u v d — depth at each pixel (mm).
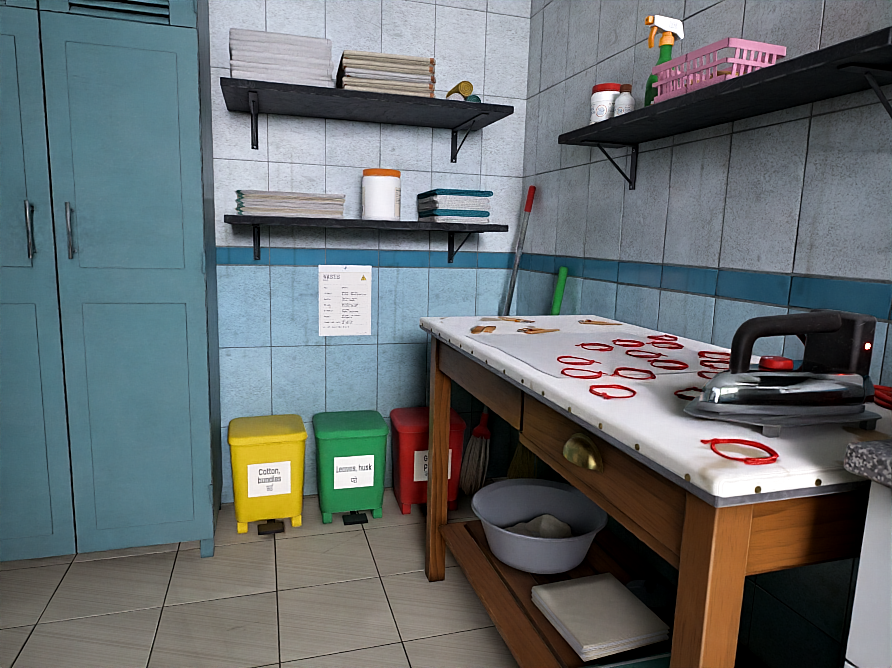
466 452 2414
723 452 665
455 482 2223
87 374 1673
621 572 1537
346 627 1569
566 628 1261
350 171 2206
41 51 1534
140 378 1715
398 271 2318
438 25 2215
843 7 1072
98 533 1750
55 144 1568
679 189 1502
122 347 1688
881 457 556
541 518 1683
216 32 2009
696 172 1442
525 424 1116
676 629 703
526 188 2370
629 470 799
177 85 1627
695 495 668
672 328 1537
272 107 1982
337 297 2252
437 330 1543
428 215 2115
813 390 747
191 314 1729
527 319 1732
